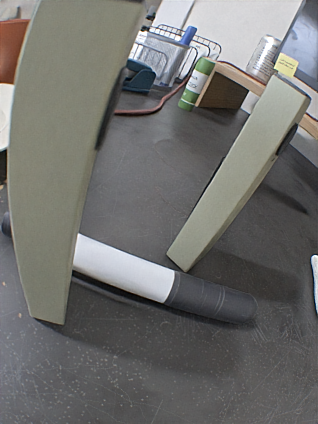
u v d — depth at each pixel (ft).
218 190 0.349
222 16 1.616
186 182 0.681
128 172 0.616
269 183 0.920
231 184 0.333
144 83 1.098
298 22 0.909
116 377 0.275
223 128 1.189
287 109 0.246
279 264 0.583
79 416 0.208
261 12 1.379
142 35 1.565
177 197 0.617
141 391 0.270
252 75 1.428
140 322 0.355
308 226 0.810
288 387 0.323
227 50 1.767
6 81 0.685
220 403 0.282
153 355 0.321
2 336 0.245
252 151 0.296
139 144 0.739
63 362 0.262
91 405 0.228
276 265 0.575
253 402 0.290
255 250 0.585
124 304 0.368
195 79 1.064
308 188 1.124
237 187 0.328
